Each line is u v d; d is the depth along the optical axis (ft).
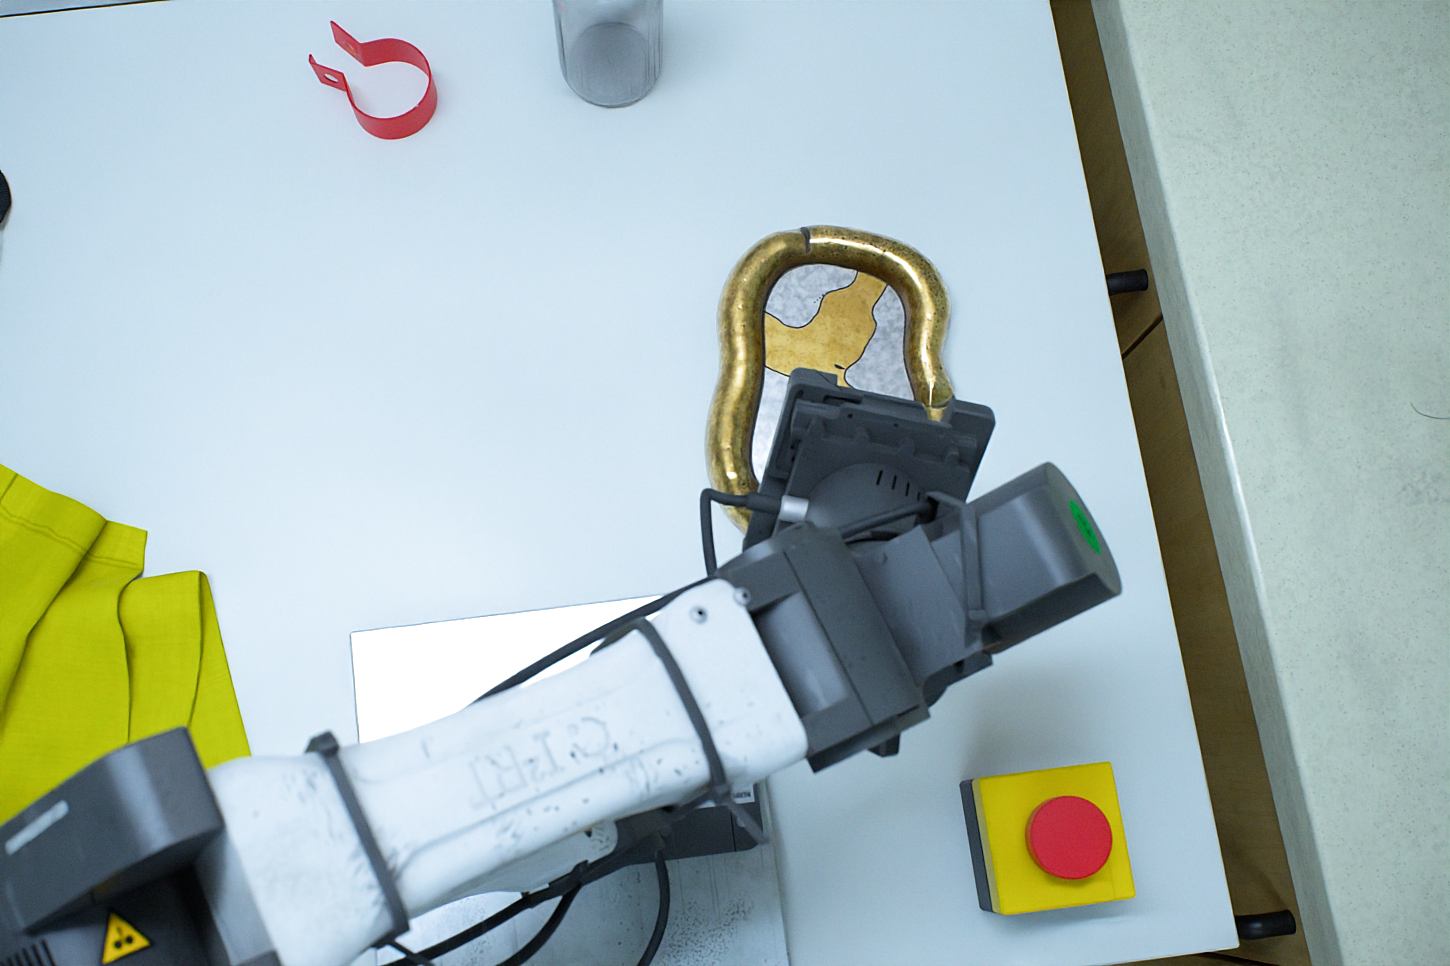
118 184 2.848
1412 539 2.670
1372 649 2.625
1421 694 2.609
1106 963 2.557
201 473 2.725
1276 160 2.829
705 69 2.917
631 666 1.518
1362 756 2.583
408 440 2.744
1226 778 3.132
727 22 2.941
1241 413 2.718
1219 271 2.778
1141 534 2.723
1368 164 2.830
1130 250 3.259
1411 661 2.621
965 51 2.933
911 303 2.763
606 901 2.515
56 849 1.297
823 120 2.897
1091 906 2.576
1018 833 2.428
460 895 1.816
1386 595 2.647
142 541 2.689
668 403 2.766
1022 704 2.652
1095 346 2.802
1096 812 2.357
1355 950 2.511
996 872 2.417
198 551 2.693
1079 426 2.767
